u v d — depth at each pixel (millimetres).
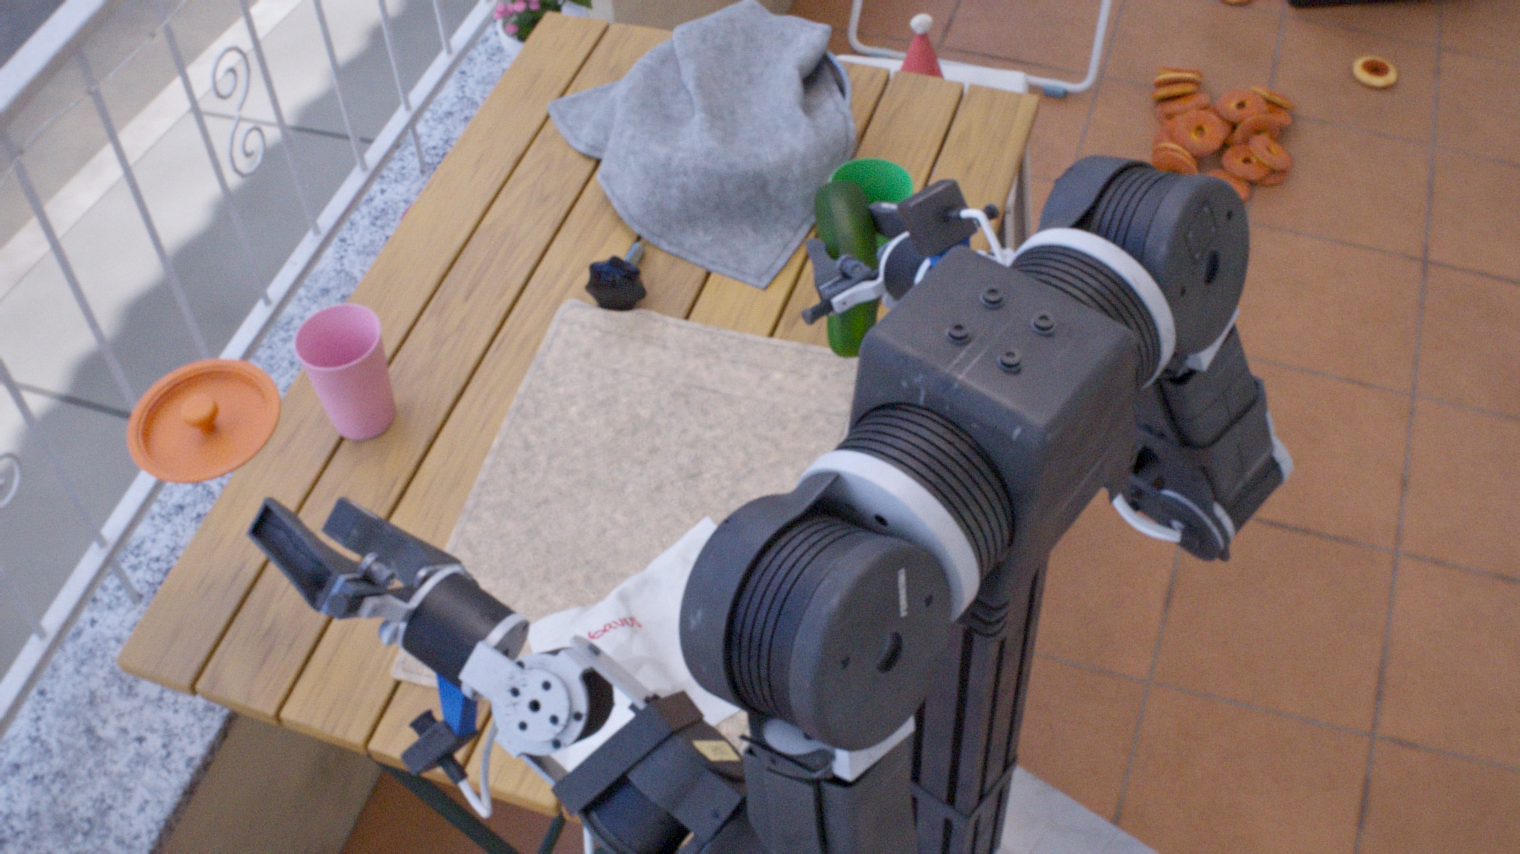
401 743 1228
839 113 1545
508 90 1728
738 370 1450
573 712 891
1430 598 2125
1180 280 867
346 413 1389
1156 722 2033
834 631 709
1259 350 2425
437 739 920
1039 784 1473
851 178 1480
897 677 755
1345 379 2380
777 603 728
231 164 1647
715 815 868
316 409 1450
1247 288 2508
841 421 1407
